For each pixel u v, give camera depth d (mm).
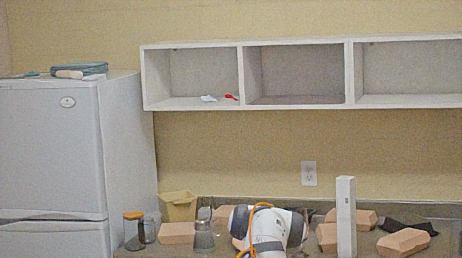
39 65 3826
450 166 3375
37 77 3479
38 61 3823
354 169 3491
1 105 3134
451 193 3393
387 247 2940
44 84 3069
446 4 3264
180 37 3605
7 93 3116
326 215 3356
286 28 3465
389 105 3089
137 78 3469
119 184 3286
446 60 3293
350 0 3368
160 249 3186
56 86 3060
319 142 3513
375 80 3388
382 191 3474
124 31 3675
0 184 3201
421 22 3304
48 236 3183
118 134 3277
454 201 3389
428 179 3411
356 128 3457
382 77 3378
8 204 3206
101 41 3715
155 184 3669
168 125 3696
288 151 3559
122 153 3315
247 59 3287
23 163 3152
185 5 3572
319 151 3520
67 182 3124
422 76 3331
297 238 2208
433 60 3308
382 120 3420
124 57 3697
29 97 3094
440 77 3312
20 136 3134
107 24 3692
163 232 3243
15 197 3190
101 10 3688
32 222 3187
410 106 3067
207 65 3582
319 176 3540
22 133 3130
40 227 3182
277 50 3482
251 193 3642
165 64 3576
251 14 3496
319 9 3411
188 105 3343
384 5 3333
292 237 2205
